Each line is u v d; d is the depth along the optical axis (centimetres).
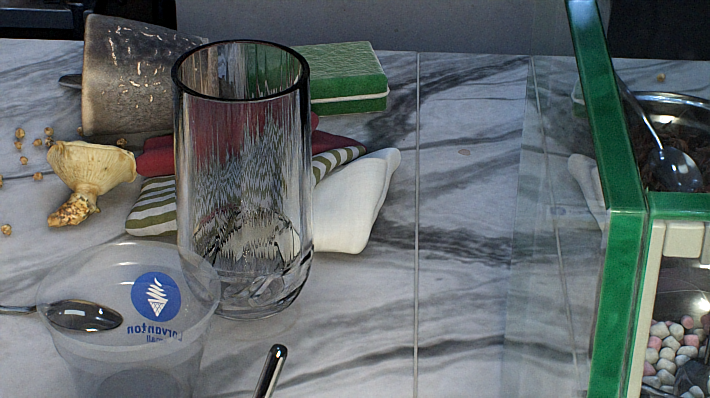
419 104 105.9
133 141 100.5
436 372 79.2
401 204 94.0
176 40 98.3
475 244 90.1
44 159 98.2
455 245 90.0
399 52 113.1
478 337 82.0
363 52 106.3
